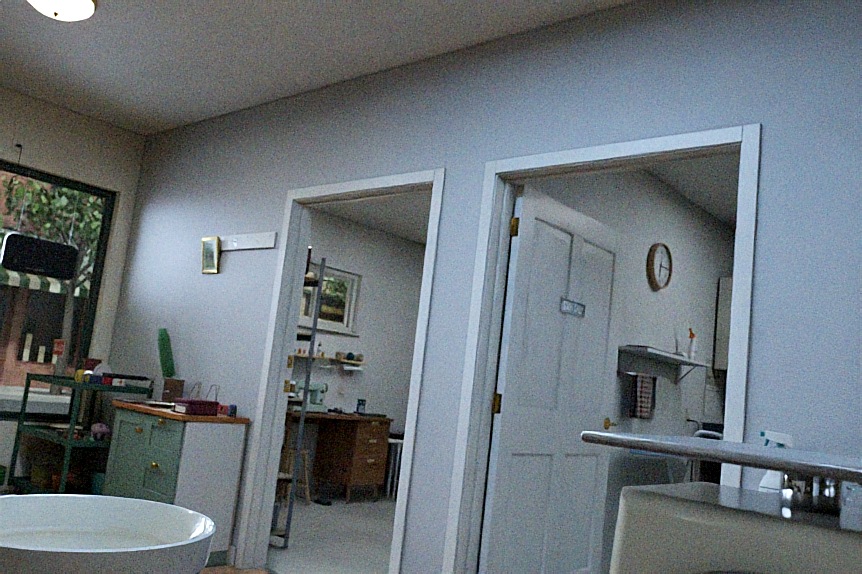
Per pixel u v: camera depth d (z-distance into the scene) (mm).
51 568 386
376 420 6609
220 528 3998
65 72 4455
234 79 4268
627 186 4472
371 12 3309
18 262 4902
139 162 5529
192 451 3870
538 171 3164
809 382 2318
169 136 5332
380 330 7466
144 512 541
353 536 5125
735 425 2429
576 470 3727
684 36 2804
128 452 4161
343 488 6974
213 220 4752
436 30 3408
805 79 2484
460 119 3489
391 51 3677
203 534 503
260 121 4593
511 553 3294
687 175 4682
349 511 6068
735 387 2450
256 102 4600
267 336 4151
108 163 5351
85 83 4603
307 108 4296
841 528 258
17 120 4884
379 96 3898
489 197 3276
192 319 4713
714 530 279
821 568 254
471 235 3323
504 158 3275
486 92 3411
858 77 2376
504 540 3264
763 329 2436
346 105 4065
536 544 3449
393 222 7040
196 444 3888
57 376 5008
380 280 7466
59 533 524
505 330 3292
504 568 3259
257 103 4615
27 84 4737
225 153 4796
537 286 3452
